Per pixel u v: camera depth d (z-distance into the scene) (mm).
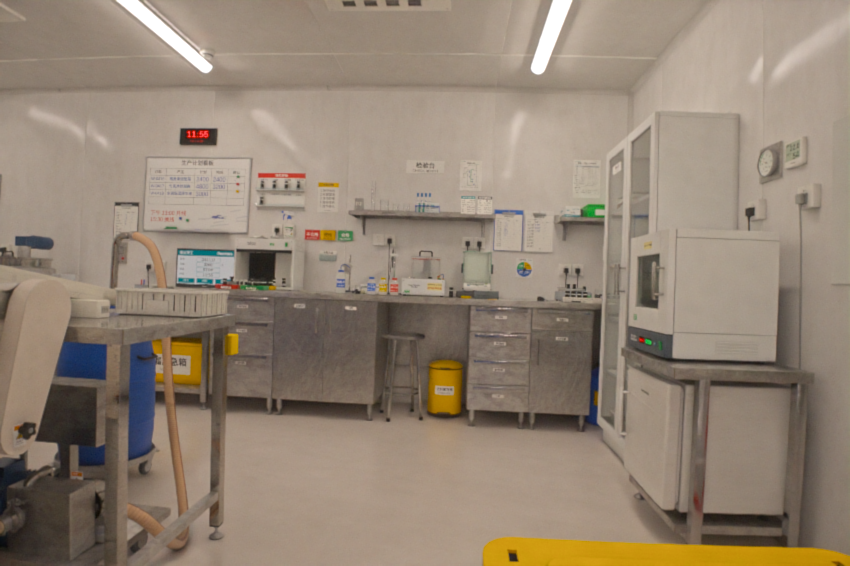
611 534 1891
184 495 1878
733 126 2319
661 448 1806
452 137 3959
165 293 1591
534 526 1945
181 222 4086
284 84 4005
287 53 3440
